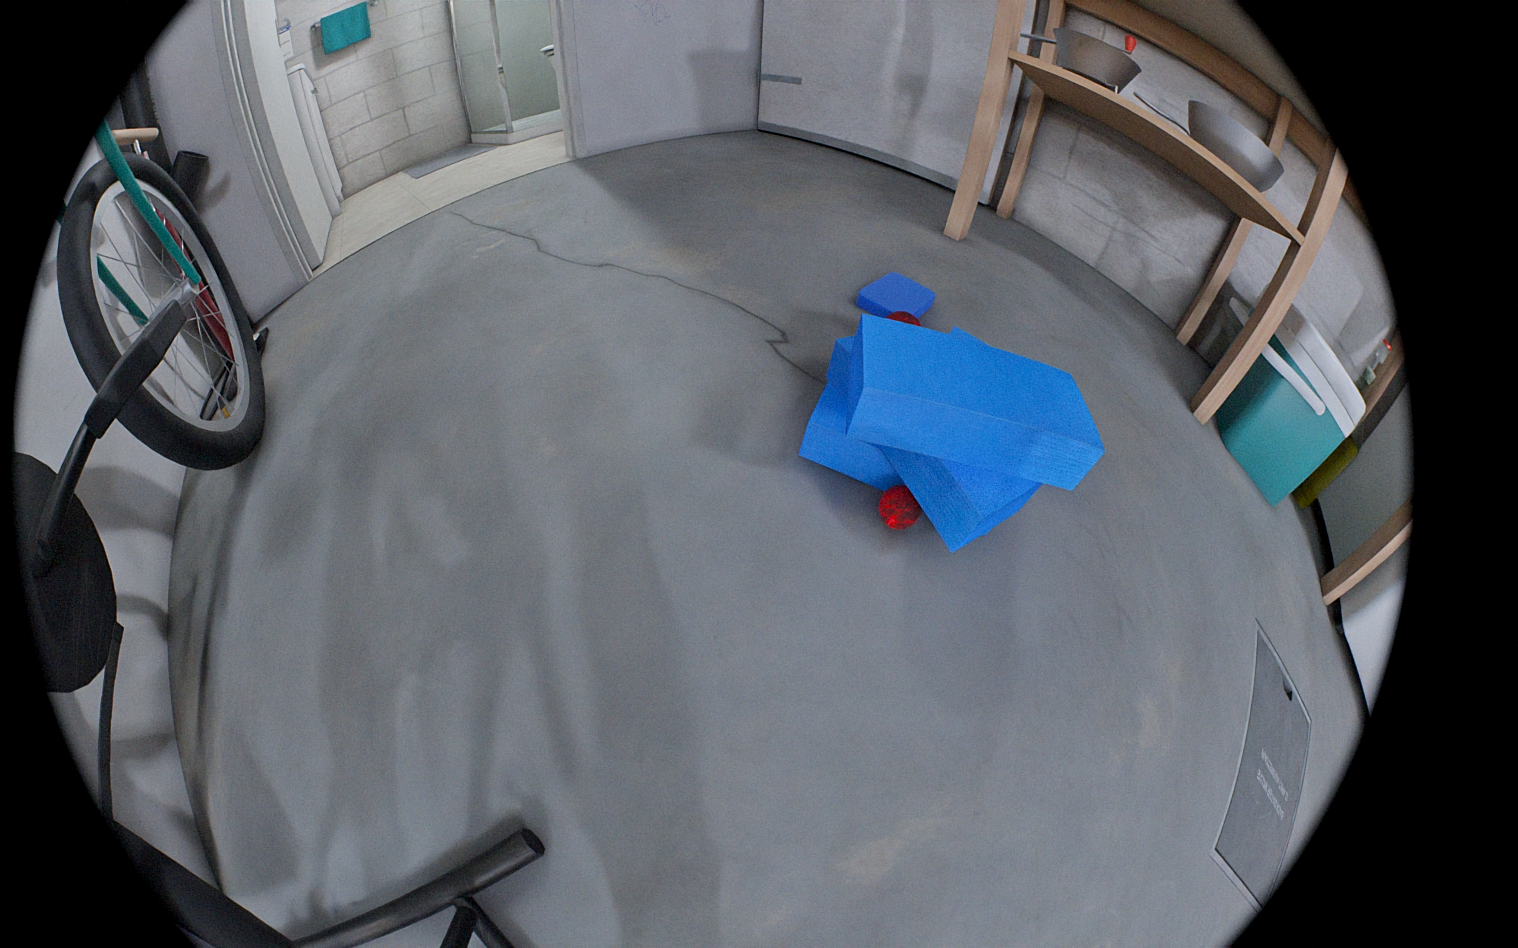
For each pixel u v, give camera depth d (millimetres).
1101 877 122
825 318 500
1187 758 156
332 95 977
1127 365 513
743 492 347
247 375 384
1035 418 217
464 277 592
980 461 247
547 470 357
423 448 372
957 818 189
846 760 224
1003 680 246
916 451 257
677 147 1132
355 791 177
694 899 168
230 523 299
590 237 653
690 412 399
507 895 156
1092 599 276
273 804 141
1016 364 251
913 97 873
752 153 1081
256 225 498
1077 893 121
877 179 981
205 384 466
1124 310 668
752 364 442
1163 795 145
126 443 188
